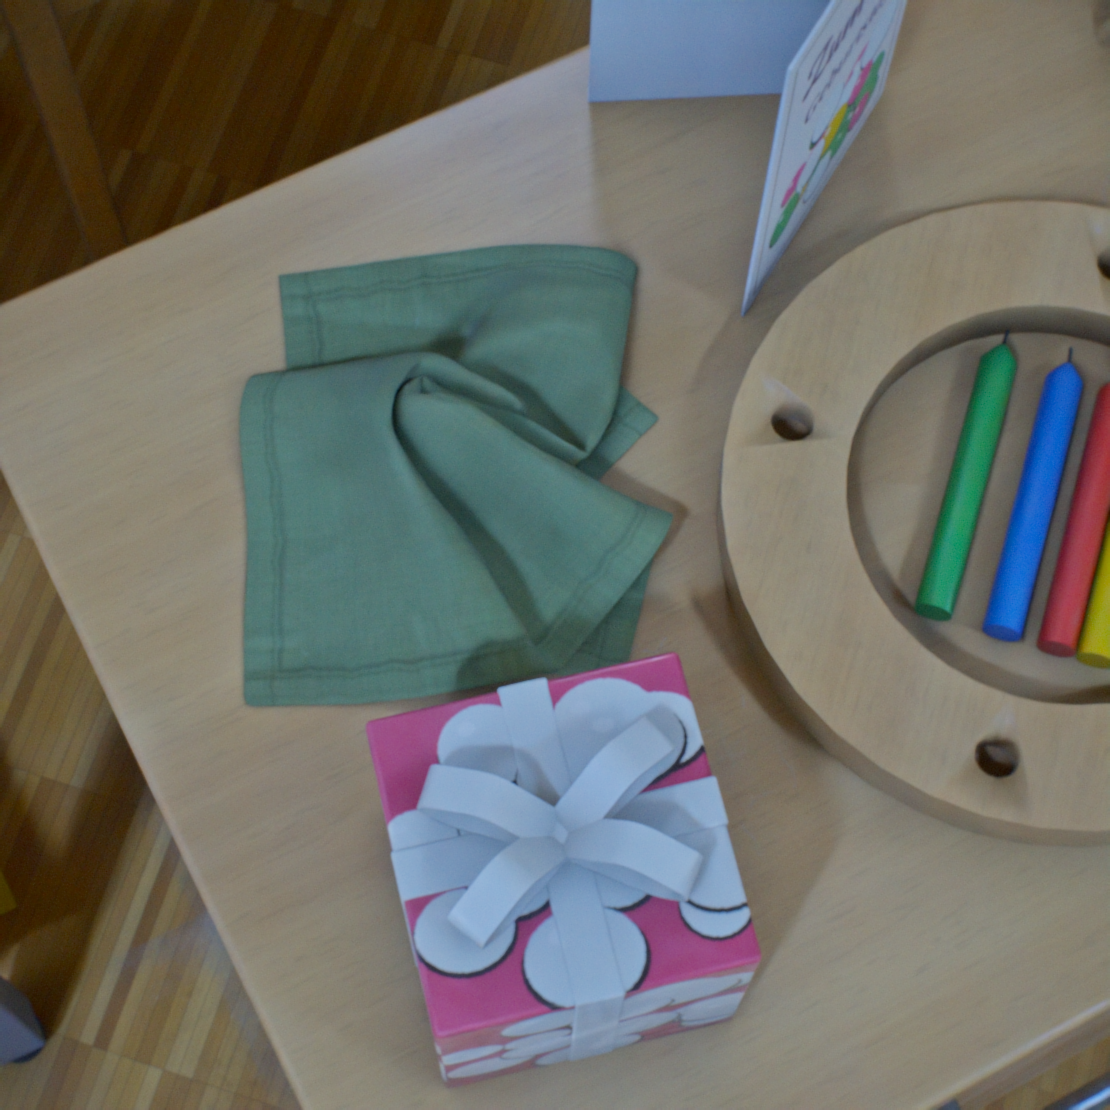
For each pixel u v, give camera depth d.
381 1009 0.683
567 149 0.794
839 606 0.710
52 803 1.529
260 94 1.737
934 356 0.765
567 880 0.606
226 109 1.732
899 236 0.759
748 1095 0.674
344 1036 0.679
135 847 1.518
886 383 0.752
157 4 1.767
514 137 0.795
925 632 0.729
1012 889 0.698
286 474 0.740
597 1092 0.674
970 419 0.745
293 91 1.738
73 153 1.402
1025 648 0.727
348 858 0.700
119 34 1.757
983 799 0.687
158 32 1.757
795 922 0.693
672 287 0.774
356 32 1.759
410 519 0.705
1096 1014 0.685
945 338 0.757
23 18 1.267
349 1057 0.677
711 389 0.760
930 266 0.755
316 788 0.708
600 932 0.600
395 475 0.704
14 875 1.511
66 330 0.766
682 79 0.791
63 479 0.746
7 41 1.754
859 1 0.675
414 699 0.719
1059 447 0.741
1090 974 0.688
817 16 0.761
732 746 0.714
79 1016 1.476
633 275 0.767
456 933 0.600
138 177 1.709
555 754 0.618
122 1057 1.467
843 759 0.709
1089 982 0.687
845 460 0.729
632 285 0.765
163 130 1.725
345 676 0.719
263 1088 1.460
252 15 1.764
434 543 0.702
